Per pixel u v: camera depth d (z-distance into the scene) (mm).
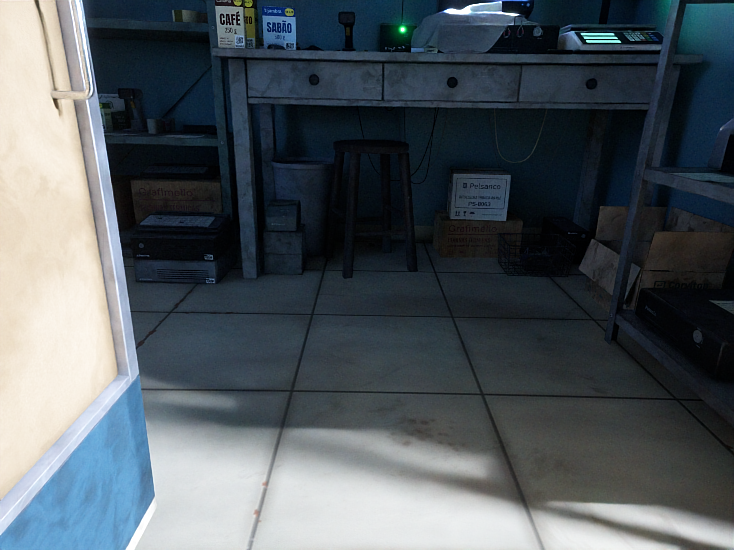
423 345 1431
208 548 780
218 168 2256
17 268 464
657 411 1151
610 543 806
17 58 462
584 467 968
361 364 1321
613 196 2301
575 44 1688
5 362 452
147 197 2121
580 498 893
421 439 1034
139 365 1298
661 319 1271
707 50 1705
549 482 928
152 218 1904
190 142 1979
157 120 2130
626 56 1646
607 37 1693
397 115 2331
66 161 534
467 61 1650
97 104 567
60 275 526
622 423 1104
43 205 498
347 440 1026
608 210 1782
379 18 2204
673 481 941
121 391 633
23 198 470
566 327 1567
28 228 477
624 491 913
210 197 2129
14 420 465
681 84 1835
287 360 1334
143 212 2140
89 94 508
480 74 1706
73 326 551
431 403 1157
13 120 457
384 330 1519
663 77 1231
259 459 969
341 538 800
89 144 562
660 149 1778
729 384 1078
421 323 1572
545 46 1749
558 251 2138
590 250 1800
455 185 2164
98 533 590
